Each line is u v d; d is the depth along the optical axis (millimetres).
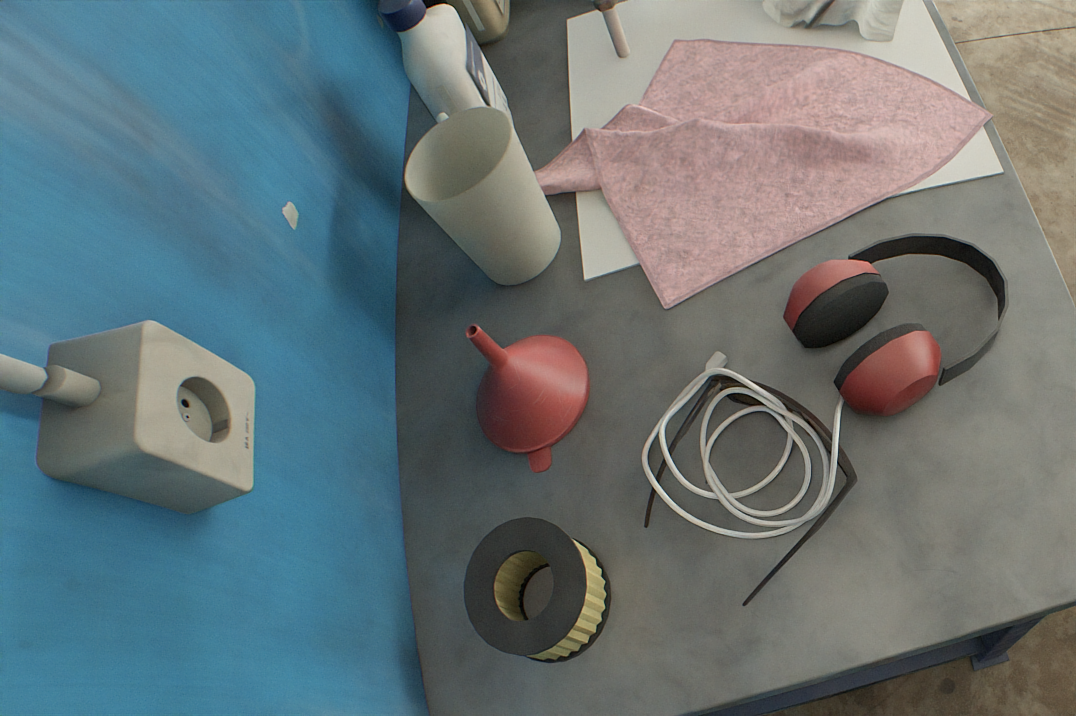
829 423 676
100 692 291
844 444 672
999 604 639
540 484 651
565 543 577
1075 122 1869
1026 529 657
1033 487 668
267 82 510
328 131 592
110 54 383
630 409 673
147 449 302
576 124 761
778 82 778
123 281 353
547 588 626
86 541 303
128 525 324
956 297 715
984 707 1472
